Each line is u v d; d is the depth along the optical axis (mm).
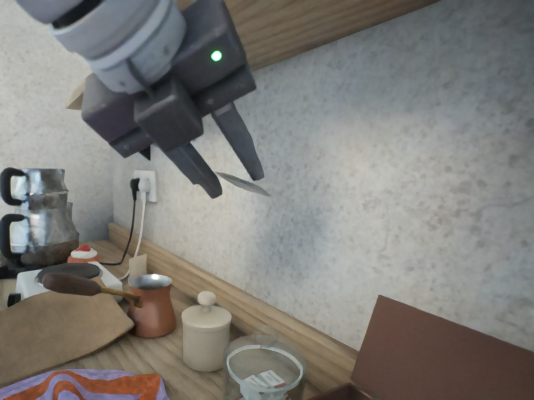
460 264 270
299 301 433
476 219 258
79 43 164
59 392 323
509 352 207
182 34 183
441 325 242
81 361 435
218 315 421
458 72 259
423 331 251
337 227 371
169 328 509
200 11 190
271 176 457
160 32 171
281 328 431
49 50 986
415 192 296
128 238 967
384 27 305
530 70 224
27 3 150
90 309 526
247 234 517
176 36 179
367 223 339
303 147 403
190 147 280
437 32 269
